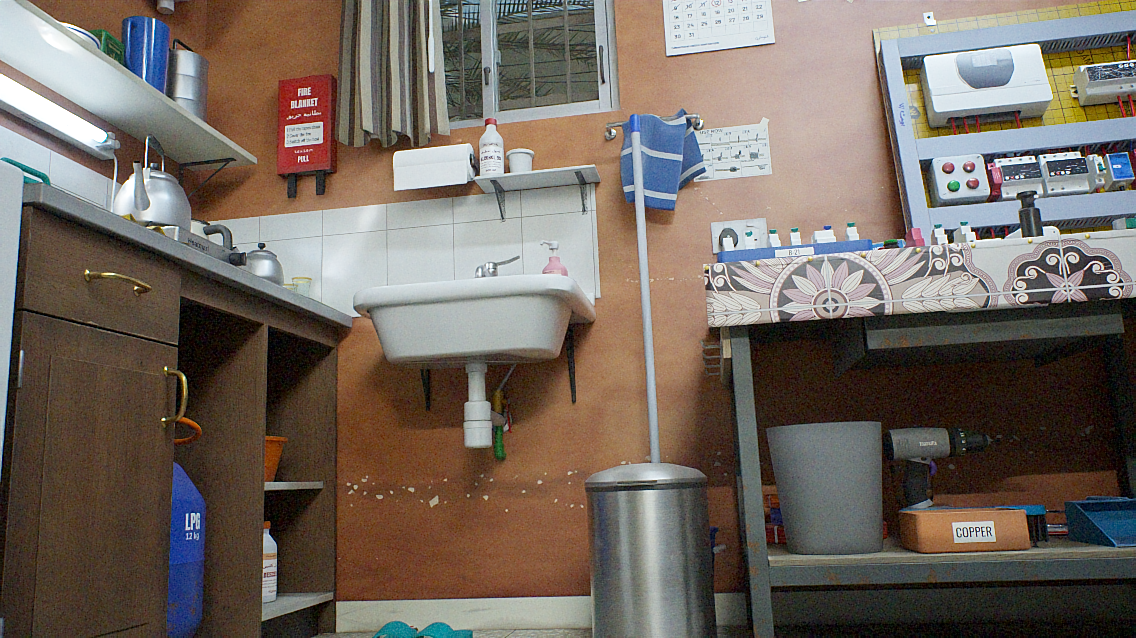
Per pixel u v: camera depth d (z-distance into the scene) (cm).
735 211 238.3
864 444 164.1
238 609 197.7
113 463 150.5
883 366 199.0
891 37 237.3
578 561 228.9
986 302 155.0
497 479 236.5
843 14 242.9
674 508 166.7
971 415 218.5
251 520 201.0
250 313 203.3
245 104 271.4
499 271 246.6
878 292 158.5
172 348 169.9
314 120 260.9
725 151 241.7
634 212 243.2
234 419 206.2
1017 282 154.7
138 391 158.5
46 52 192.3
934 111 219.4
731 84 244.9
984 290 155.4
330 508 239.4
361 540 240.0
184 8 267.8
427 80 249.2
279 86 265.2
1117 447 211.4
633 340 236.8
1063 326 156.3
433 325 205.2
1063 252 154.1
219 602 198.8
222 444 205.6
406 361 214.3
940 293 156.6
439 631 198.6
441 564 235.0
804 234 233.8
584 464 233.1
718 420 229.1
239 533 200.9
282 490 242.7
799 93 241.0
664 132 237.0
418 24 263.2
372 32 253.8
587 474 232.5
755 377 229.4
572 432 235.2
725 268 164.1
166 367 167.0
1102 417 213.2
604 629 167.0
